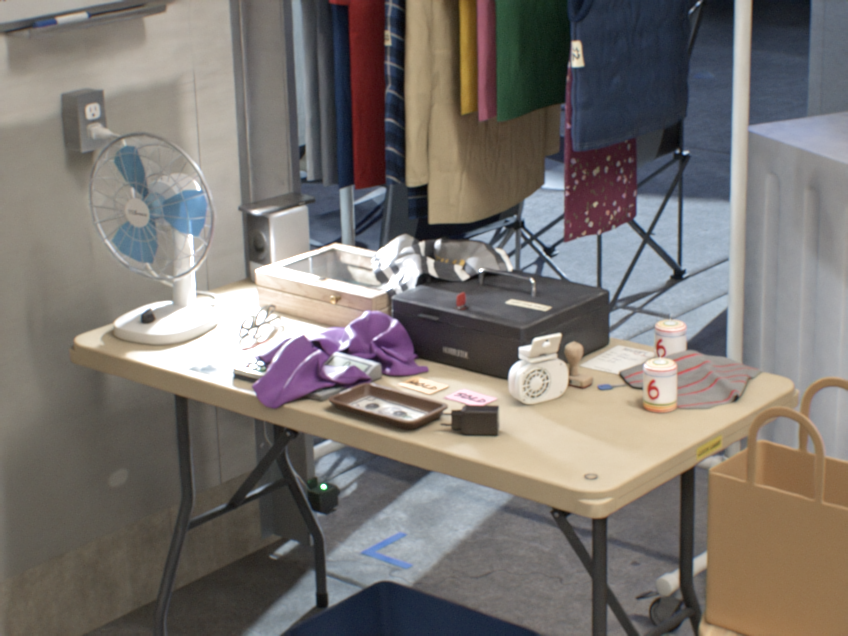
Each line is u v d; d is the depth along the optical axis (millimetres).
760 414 2913
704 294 6209
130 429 4117
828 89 6475
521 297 3499
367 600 3851
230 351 3586
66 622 4077
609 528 4555
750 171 4585
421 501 4731
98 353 3613
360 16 4199
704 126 8432
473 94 4132
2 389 3832
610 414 3237
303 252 3953
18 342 3840
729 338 4012
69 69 3810
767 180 4533
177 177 3661
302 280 3736
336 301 3660
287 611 4198
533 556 4424
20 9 3680
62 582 4047
